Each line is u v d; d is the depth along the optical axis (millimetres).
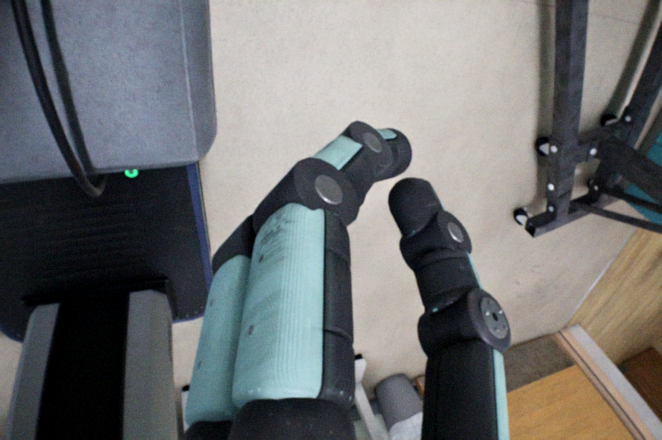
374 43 905
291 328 75
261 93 893
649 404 4022
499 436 112
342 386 73
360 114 1015
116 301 751
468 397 120
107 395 599
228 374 92
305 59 877
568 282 2156
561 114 1078
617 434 2016
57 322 691
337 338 78
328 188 105
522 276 1899
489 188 1380
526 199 1499
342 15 840
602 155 1195
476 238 1551
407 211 176
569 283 2171
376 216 1279
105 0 198
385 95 1004
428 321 156
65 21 196
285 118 953
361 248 1357
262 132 956
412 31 916
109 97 231
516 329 2322
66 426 547
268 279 85
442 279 157
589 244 1948
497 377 128
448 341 147
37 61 163
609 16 1069
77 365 631
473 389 122
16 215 608
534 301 2148
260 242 98
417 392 2318
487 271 1747
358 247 1348
